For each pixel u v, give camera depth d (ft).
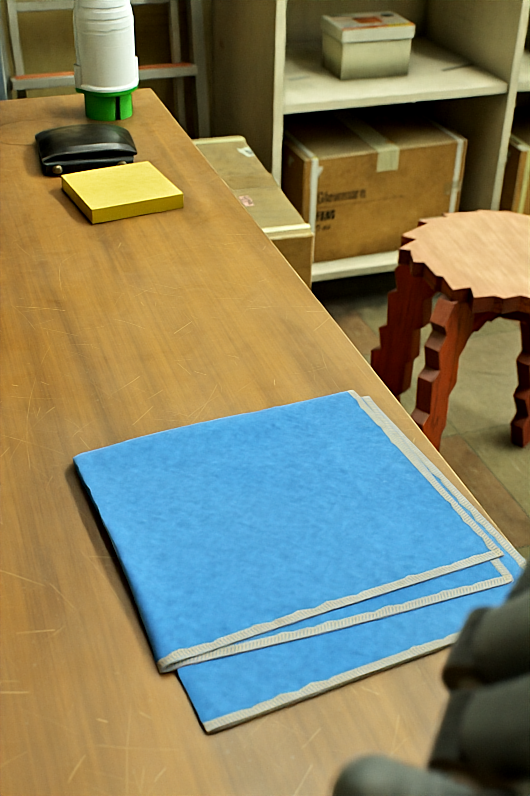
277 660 1.410
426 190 7.377
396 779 0.605
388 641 1.443
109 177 2.728
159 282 2.329
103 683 1.382
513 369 6.860
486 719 0.625
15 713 1.339
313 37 7.692
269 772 1.272
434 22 7.763
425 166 7.265
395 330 5.584
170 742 1.306
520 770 0.609
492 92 6.956
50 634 1.452
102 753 1.291
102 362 2.046
